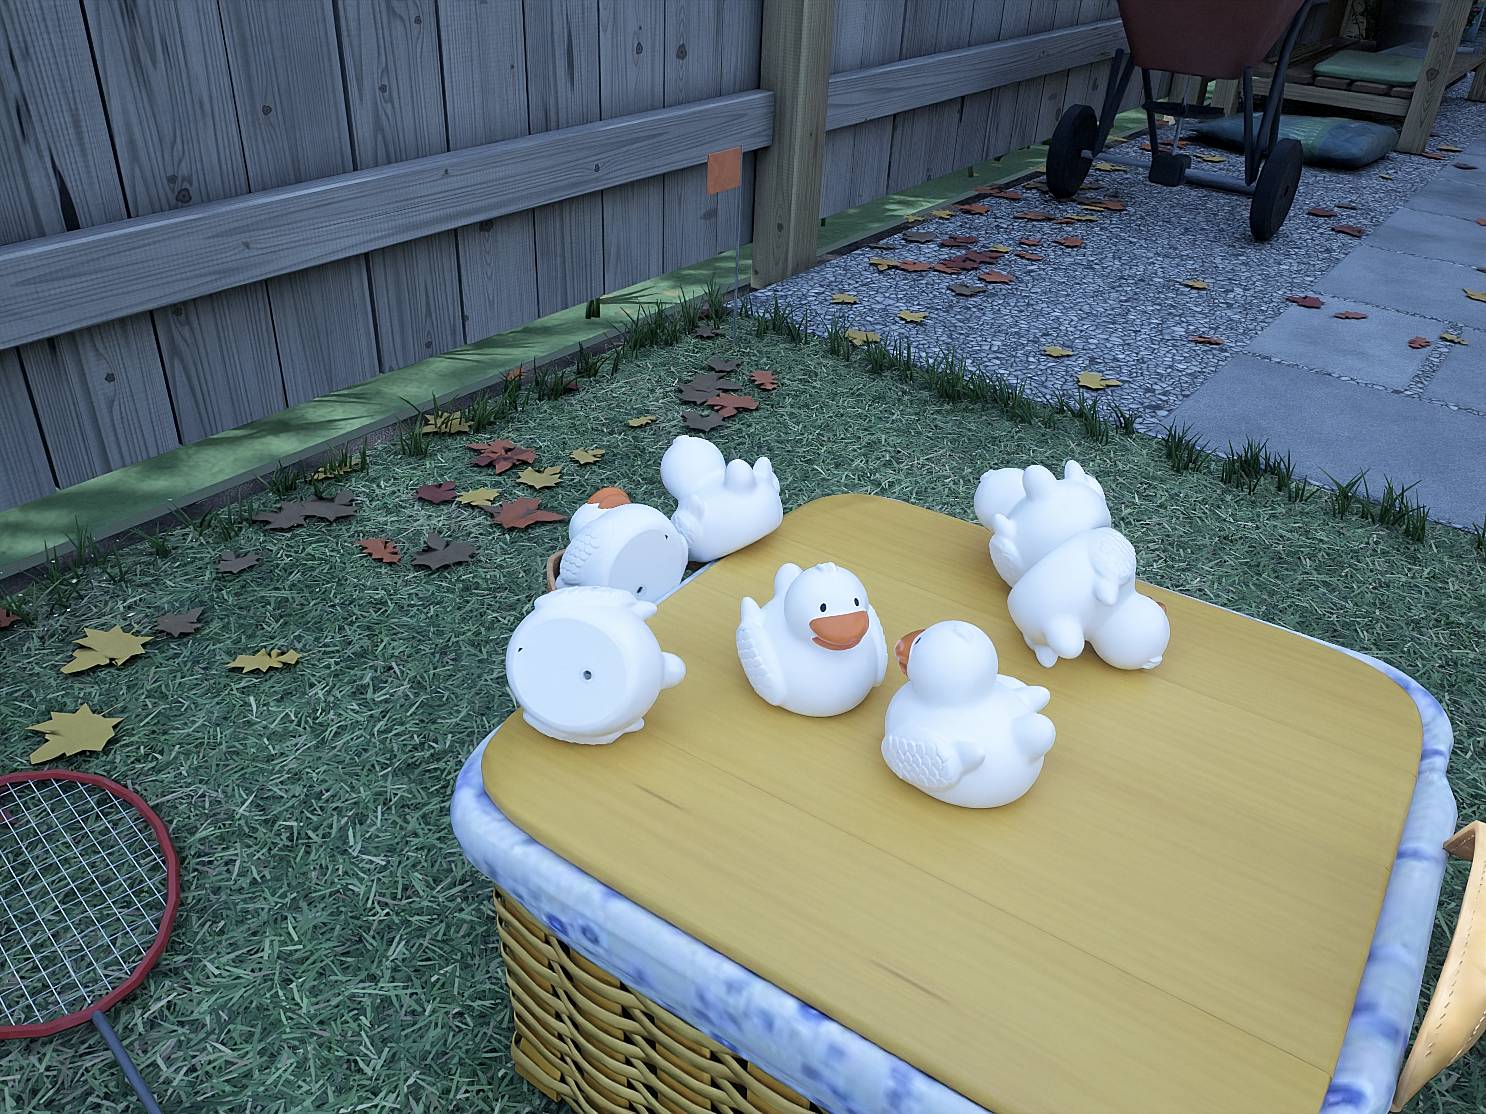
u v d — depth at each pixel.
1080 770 0.628
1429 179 2.987
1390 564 1.321
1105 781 0.622
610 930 0.549
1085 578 0.670
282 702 1.044
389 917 0.843
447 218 1.513
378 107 1.419
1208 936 0.534
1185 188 2.796
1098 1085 0.467
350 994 0.786
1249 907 0.550
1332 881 0.566
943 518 0.859
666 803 0.596
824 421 1.592
